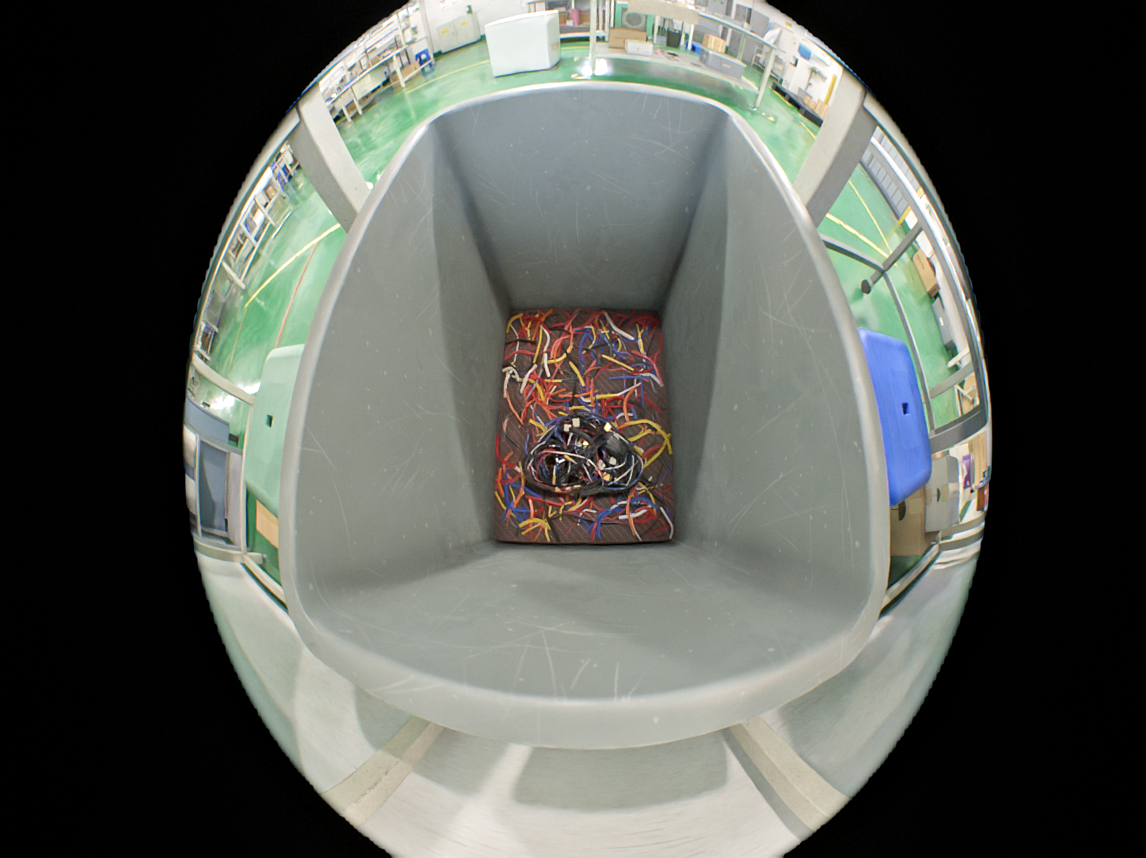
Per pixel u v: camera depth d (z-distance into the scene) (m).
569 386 0.432
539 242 0.338
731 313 0.224
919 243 1.002
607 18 1.471
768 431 0.179
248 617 0.253
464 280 0.288
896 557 0.608
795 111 1.605
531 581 0.212
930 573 0.413
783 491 0.159
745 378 0.209
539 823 0.193
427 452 0.227
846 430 0.105
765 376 0.180
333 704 0.266
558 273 0.393
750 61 2.409
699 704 0.071
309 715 0.181
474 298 0.320
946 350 0.880
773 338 0.167
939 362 0.834
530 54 1.261
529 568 0.254
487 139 0.200
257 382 0.809
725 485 0.245
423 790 0.193
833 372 0.113
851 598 0.085
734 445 0.229
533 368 0.434
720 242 0.228
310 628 0.072
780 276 0.150
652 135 0.203
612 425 0.384
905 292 0.938
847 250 0.669
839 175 0.141
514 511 0.388
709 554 0.260
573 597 0.177
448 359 0.265
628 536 0.384
